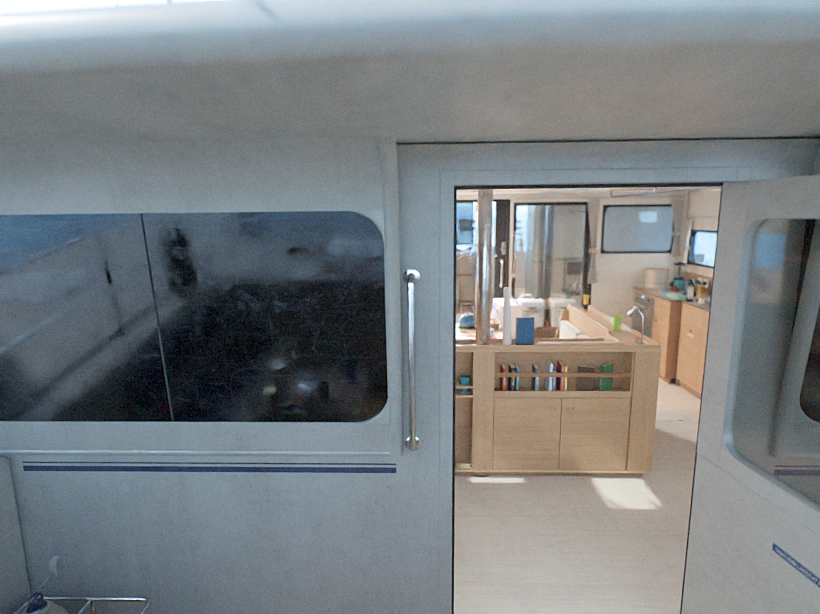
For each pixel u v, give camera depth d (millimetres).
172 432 1851
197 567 1976
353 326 1722
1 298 1732
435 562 1940
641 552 2791
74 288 1715
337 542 1938
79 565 1991
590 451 3524
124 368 1791
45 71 805
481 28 712
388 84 888
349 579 1964
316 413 1816
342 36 729
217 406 1821
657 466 3725
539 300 6089
